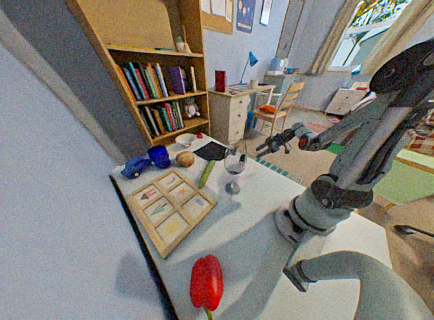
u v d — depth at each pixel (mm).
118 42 911
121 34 905
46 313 107
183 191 475
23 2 686
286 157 1679
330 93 3045
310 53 2957
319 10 2614
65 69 827
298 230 327
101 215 270
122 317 163
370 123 191
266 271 303
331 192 204
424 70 125
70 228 176
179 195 461
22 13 692
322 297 276
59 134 375
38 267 120
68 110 789
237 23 1551
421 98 127
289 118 2884
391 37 2179
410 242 924
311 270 191
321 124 2608
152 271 323
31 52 740
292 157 1682
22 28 705
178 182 503
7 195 139
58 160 268
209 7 1241
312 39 2840
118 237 274
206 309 220
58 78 824
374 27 2356
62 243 152
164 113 1145
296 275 230
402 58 149
